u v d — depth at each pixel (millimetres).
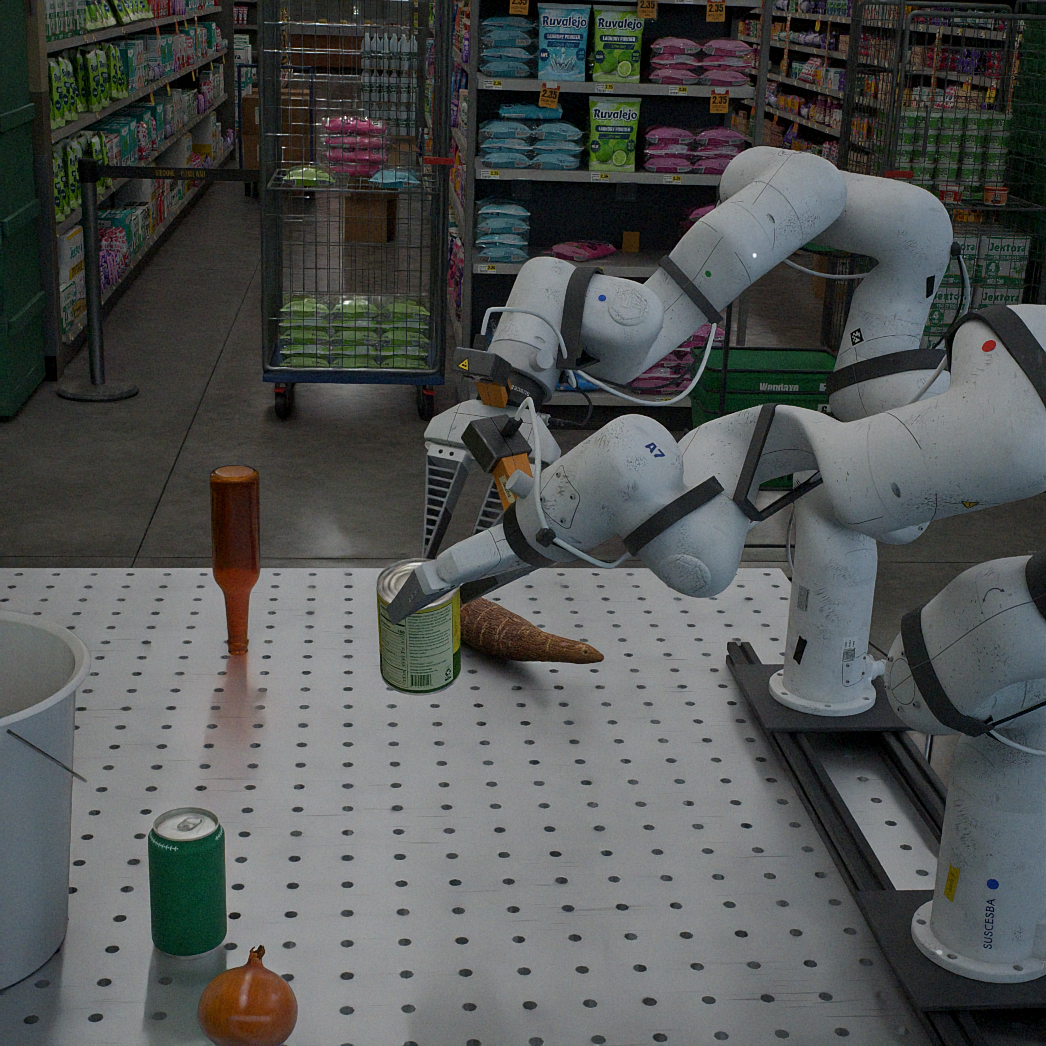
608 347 1579
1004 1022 1390
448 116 6124
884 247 1725
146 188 9677
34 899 1378
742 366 4971
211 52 13617
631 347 1573
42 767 1343
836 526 1843
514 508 1318
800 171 1656
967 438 1086
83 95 7949
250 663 2047
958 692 1255
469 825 1678
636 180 6201
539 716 1932
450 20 6014
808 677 1886
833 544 1838
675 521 1212
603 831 1676
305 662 2056
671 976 1436
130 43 9422
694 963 1458
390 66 16683
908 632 1295
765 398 4711
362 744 1844
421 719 1912
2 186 6059
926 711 1296
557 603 2283
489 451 1332
